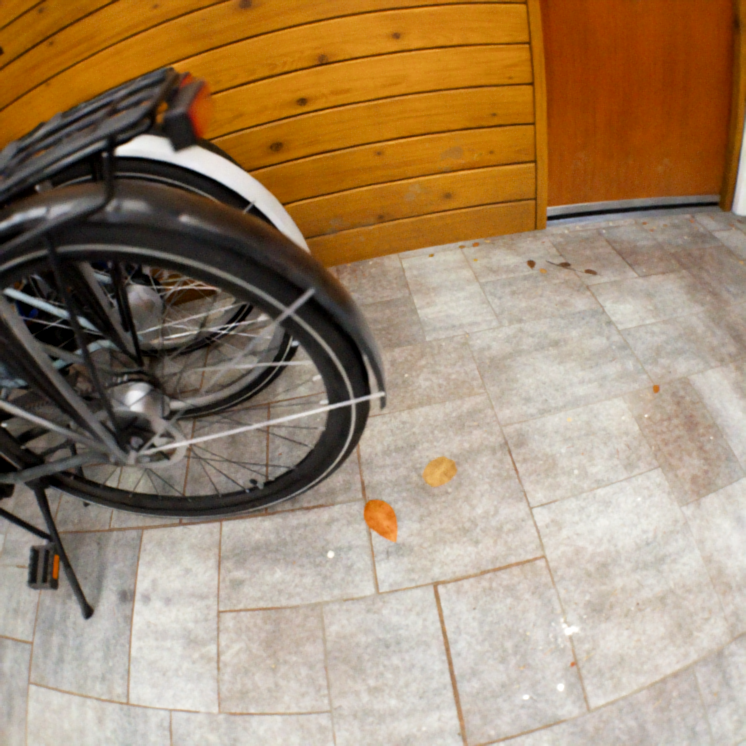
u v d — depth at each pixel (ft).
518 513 2.678
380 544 2.694
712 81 3.729
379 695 2.027
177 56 3.246
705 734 1.368
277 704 2.035
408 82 3.735
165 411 2.235
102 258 1.363
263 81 3.573
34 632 2.341
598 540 2.428
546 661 1.996
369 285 4.597
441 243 4.925
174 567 2.727
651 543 2.316
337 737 1.871
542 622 2.162
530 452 2.970
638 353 3.399
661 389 3.103
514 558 2.476
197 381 4.006
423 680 2.056
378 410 3.451
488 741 1.740
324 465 2.564
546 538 2.520
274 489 2.770
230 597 2.547
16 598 2.543
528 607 2.245
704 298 3.721
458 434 3.182
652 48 3.546
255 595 2.544
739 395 2.877
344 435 2.342
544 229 4.914
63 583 2.655
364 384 2.063
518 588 2.339
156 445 2.101
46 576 2.345
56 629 2.374
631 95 3.957
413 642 2.225
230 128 3.815
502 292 4.208
